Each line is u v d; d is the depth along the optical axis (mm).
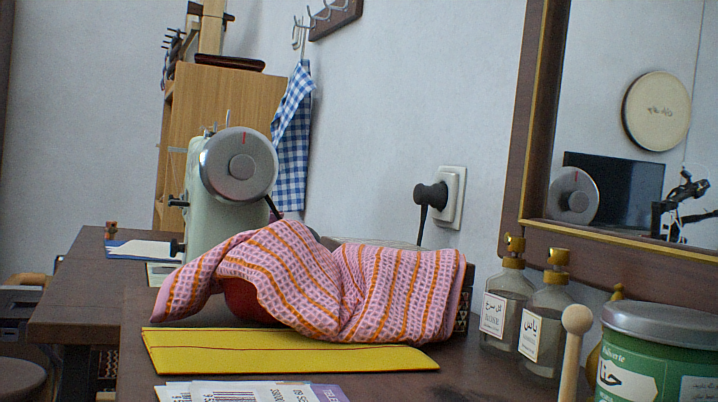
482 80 879
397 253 686
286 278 591
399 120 1140
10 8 3196
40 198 3429
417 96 1076
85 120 3464
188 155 1191
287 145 1683
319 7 1723
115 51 3482
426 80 1048
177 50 2738
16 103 3364
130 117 3527
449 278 665
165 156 2431
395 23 1198
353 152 1358
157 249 1448
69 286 1021
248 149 921
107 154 3508
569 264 631
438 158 983
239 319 673
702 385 403
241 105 1901
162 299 621
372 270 648
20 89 3364
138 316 642
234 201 921
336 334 586
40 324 811
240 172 901
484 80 874
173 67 2739
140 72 3525
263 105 1920
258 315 655
